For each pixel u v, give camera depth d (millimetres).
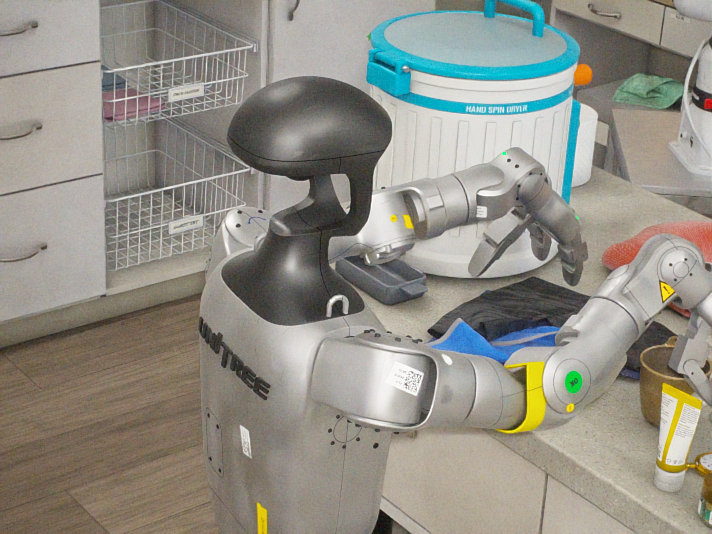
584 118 2238
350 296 1409
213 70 3910
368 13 3847
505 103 1863
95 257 3619
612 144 3522
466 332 1758
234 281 1431
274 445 1397
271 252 1403
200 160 4065
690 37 3797
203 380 1512
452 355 1366
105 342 3670
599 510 1608
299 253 1392
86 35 3385
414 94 1880
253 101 1347
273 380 1371
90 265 3619
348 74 3881
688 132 3265
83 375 3525
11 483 3123
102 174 3547
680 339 1540
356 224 1396
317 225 1411
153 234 3922
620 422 1666
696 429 1661
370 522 1480
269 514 1438
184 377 3539
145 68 4131
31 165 3422
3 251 3461
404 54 1881
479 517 1778
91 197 3550
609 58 4380
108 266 3813
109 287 3710
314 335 1359
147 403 3428
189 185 4141
